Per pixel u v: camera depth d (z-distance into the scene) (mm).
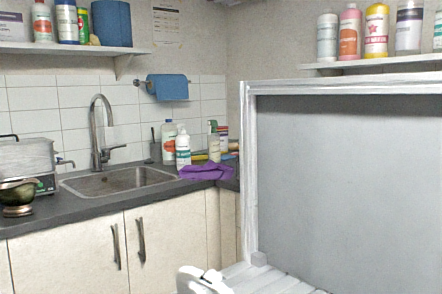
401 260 815
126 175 1728
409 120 762
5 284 1053
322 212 965
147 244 1344
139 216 1309
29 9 1529
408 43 1269
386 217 831
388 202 822
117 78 1779
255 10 2002
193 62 2088
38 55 1571
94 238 1210
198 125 2153
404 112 768
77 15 1566
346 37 1442
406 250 802
